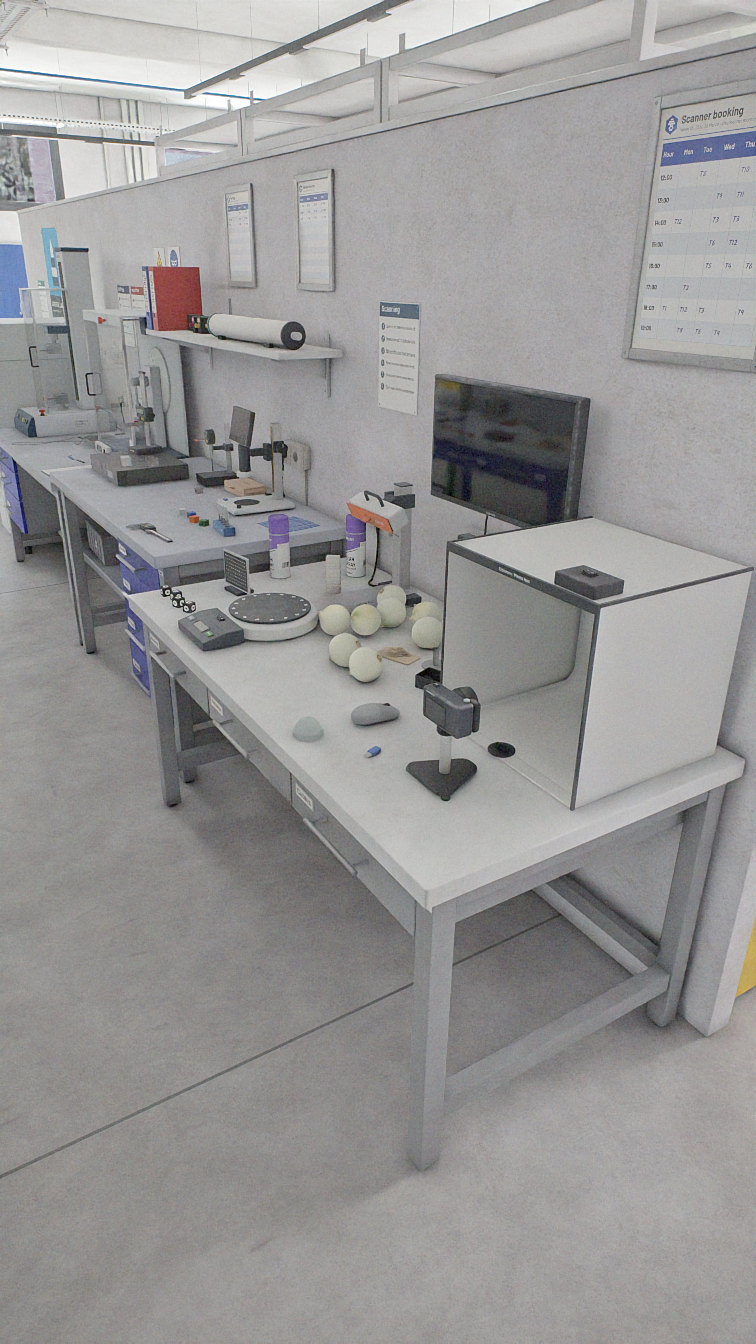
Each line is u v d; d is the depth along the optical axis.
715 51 1.496
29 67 8.735
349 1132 1.809
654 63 1.601
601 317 1.845
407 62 2.345
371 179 2.446
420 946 1.501
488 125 2.008
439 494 2.329
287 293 3.012
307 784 1.705
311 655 2.210
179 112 10.696
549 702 1.968
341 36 7.451
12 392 5.014
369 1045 2.013
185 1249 1.590
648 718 1.606
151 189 3.889
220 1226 1.629
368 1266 1.566
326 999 2.139
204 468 3.796
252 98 3.107
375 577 2.777
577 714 1.916
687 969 2.048
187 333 3.389
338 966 2.240
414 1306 1.506
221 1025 2.062
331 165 2.604
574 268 1.880
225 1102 1.871
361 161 2.468
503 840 1.498
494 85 2.091
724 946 1.933
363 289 2.601
